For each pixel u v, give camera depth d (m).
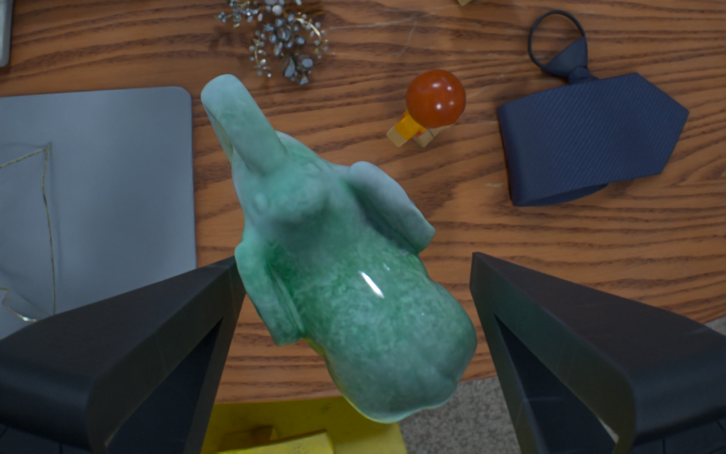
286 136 0.129
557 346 0.090
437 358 0.115
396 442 1.048
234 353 0.411
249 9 0.423
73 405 0.063
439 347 0.116
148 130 0.435
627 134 0.441
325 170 0.124
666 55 0.468
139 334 0.085
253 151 0.118
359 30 0.460
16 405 0.062
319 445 0.461
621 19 0.472
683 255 0.437
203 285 0.113
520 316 0.108
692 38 0.473
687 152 0.453
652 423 0.063
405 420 1.070
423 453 1.056
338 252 0.123
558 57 0.447
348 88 0.452
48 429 0.062
